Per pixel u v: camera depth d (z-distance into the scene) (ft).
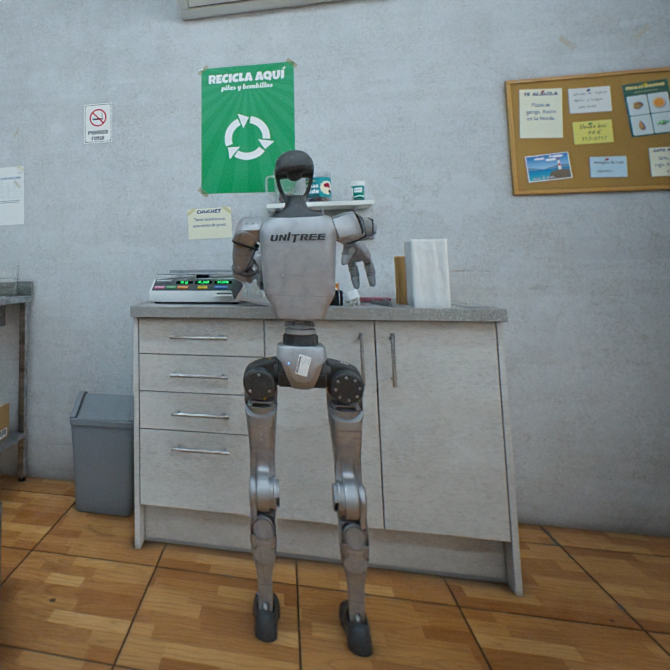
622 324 6.535
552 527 6.504
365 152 7.452
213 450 5.849
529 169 6.900
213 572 5.592
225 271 7.641
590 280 6.659
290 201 4.941
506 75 7.105
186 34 8.259
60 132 8.632
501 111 7.080
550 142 6.877
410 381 5.550
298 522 5.884
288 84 7.797
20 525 6.661
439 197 7.167
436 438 5.443
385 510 5.496
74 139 8.560
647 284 6.511
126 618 4.863
